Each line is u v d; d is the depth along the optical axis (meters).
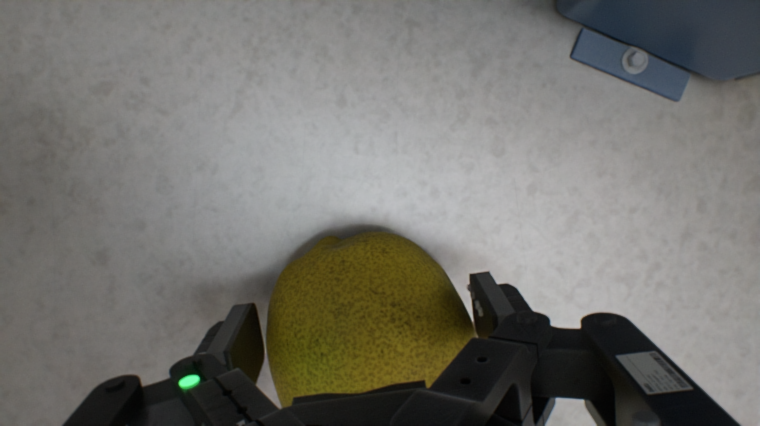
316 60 0.228
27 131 0.226
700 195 0.238
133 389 0.140
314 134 0.230
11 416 0.234
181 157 0.229
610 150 0.235
